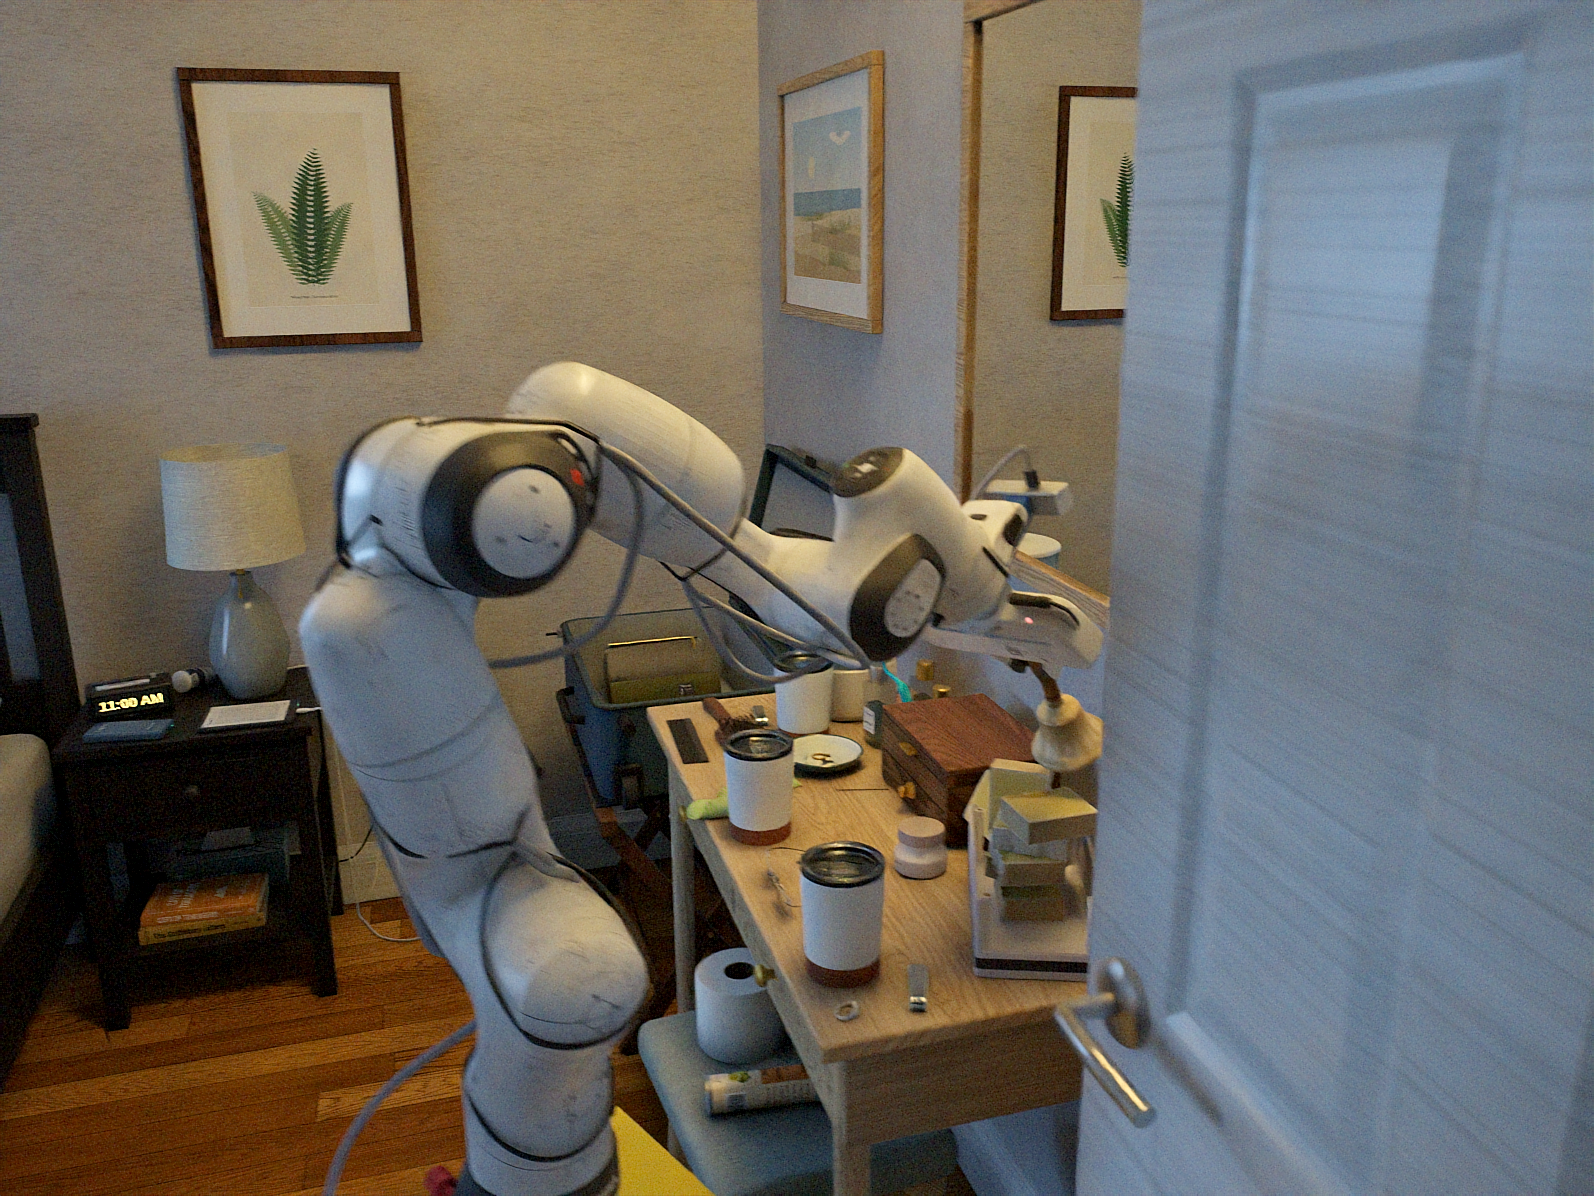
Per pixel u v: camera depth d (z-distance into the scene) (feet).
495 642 9.573
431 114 8.545
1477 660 1.905
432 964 8.919
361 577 2.737
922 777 5.353
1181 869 2.800
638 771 7.380
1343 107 2.132
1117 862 3.077
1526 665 1.815
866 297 7.224
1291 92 2.264
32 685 8.439
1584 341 1.680
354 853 9.647
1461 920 1.978
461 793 2.818
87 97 7.975
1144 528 2.831
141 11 7.940
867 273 7.084
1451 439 1.952
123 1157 7.099
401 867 3.035
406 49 8.406
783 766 5.156
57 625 8.353
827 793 5.697
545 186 8.861
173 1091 7.637
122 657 8.862
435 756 2.768
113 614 8.775
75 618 8.714
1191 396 2.606
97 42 7.917
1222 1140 2.708
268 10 8.130
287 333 8.599
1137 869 2.982
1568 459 1.719
